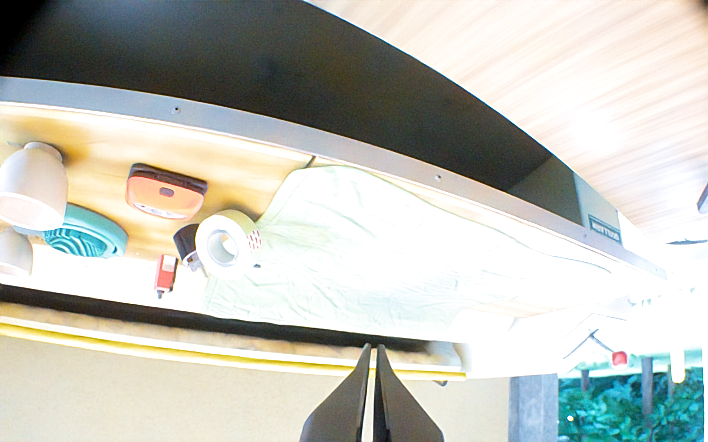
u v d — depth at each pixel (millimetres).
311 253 421
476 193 302
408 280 509
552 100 243
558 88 230
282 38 457
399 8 182
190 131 212
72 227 295
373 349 778
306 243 389
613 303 626
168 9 381
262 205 313
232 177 268
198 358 591
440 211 314
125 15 371
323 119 611
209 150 233
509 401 1184
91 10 347
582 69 208
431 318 652
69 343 497
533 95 241
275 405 873
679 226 406
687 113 220
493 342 800
